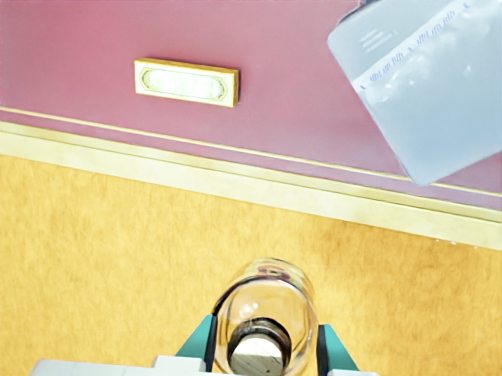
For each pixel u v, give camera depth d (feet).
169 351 2.910
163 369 0.619
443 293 2.405
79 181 2.699
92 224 2.761
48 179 2.742
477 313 2.395
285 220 2.486
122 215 2.698
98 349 3.037
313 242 2.485
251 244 2.568
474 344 2.447
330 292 2.545
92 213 2.739
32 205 2.819
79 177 2.692
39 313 3.059
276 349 0.685
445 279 2.382
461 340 2.457
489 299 2.360
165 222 2.649
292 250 2.525
